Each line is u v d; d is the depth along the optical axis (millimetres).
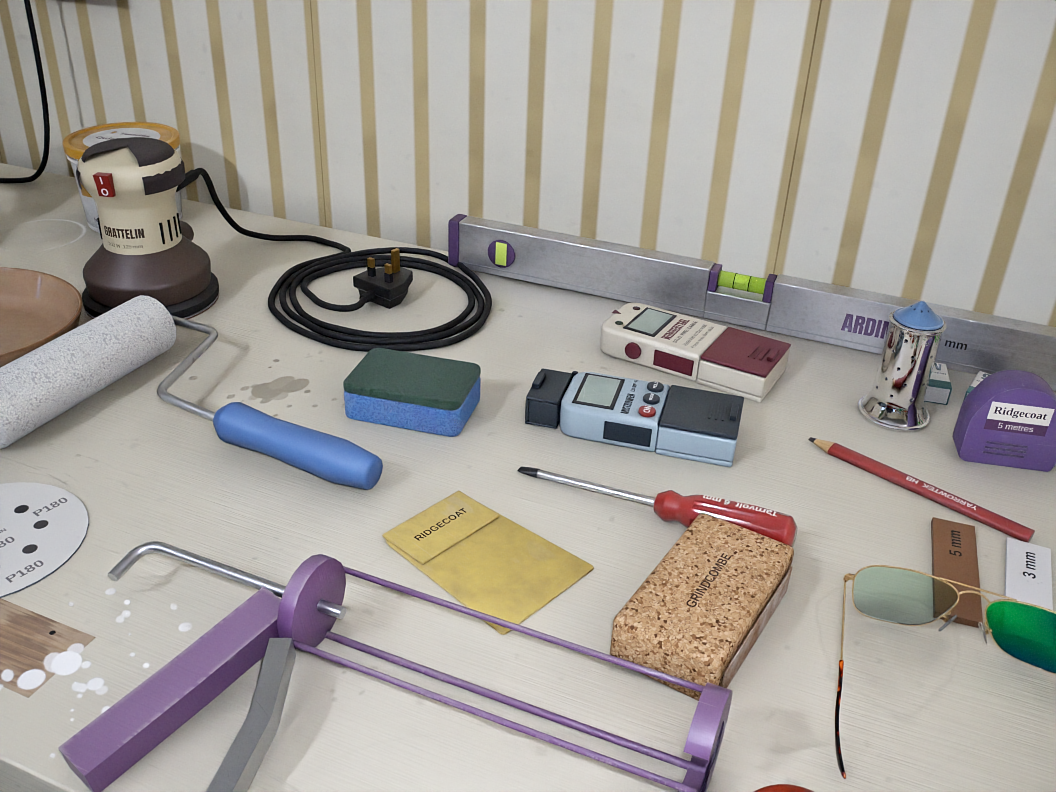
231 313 915
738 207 947
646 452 739
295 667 544
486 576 612
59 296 882
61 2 1154
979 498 702
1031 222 848
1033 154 823
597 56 932
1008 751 509
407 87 1027
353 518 660
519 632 573
